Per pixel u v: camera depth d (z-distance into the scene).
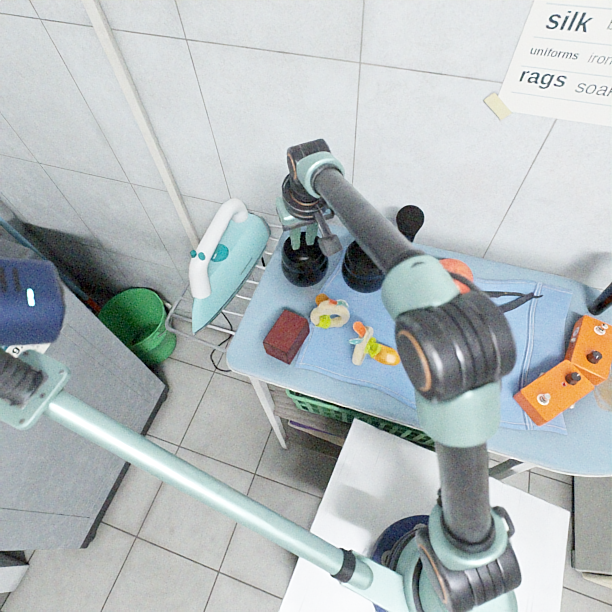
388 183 0.800
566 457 0.643
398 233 0.328
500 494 0.686
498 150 0.667
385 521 0.673
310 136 0.767
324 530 0.670
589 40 0.505
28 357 0.392
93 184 1.144
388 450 0.732
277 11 0.598
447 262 0.762
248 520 0.419
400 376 0.724
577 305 0.786
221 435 1.503
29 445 0.962
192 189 1.018
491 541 0.344
